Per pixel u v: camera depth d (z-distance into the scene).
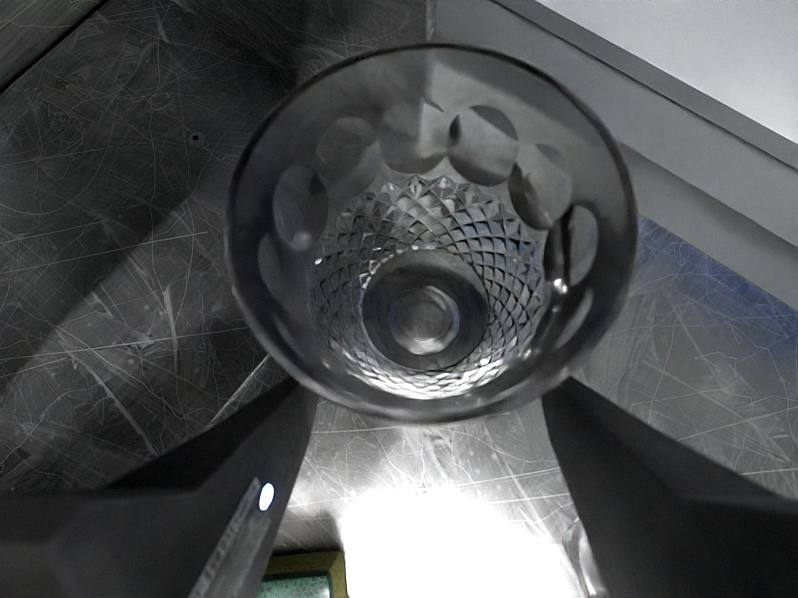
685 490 0.068
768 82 0.203
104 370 0.222
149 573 0.062
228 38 0.272
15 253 0.241
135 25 0.279
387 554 0.200
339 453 0.212
